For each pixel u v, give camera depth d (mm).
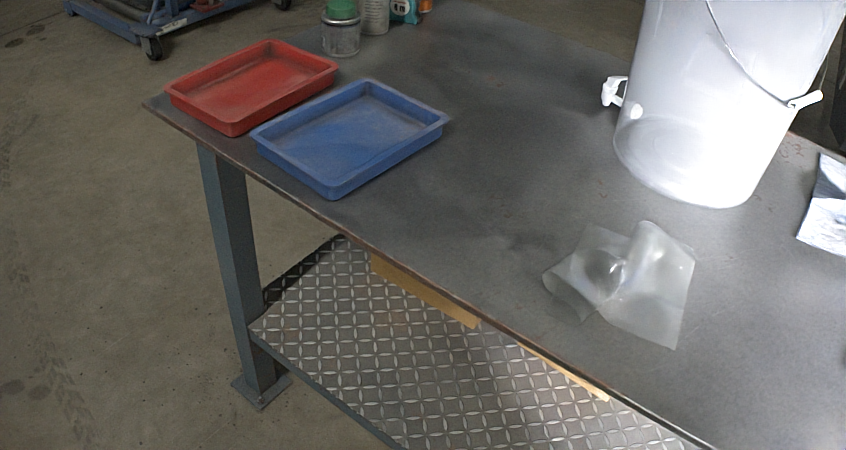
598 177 901
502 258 751
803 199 908
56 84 2667
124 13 3105
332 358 1281
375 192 832
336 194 801
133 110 2519
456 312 1373
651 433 1183
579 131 998
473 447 1143
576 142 971
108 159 2238
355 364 1274
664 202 867
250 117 912
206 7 3087
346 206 804
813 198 887
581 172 907
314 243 1976
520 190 860
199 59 2914
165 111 954
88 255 1841
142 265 1833
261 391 1508
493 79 1114
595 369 630
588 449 1150
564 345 653
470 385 1255
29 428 1351
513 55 1203
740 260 780
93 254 1847
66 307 1670
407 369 1275
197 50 2990
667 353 651
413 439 1148
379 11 1191
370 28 1213
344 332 1338
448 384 1253
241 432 1436
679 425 578
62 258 1819
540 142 961
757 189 916
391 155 845
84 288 1734
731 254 789
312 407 1512
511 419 1197
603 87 1038
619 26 3689
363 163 874
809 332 684
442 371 1278
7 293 1679
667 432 1185
